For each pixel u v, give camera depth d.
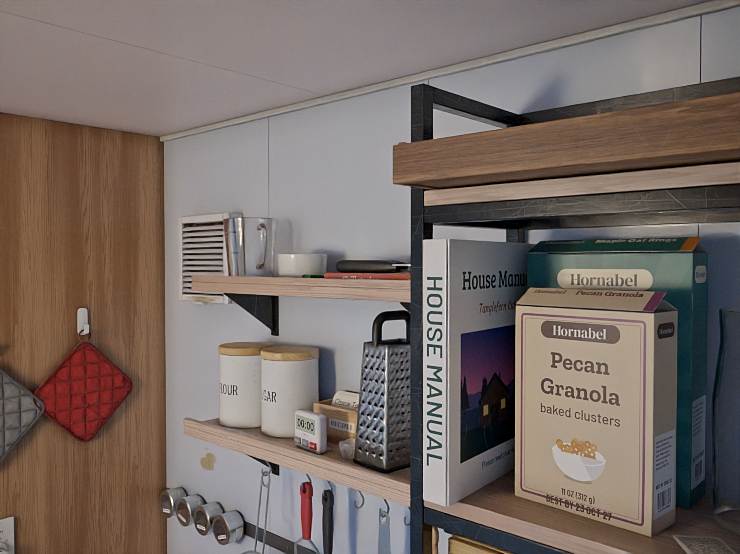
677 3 0.773
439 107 0.800
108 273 1.501
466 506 0.733
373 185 1.139
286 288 1.062
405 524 1.011
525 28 0.856
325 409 1.125
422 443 0.773
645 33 0.825
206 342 1.491
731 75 0.760
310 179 1.247
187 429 1.230
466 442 0.754
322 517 1.143
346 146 1.181
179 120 1.409
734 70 0.758
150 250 1.577
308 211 1.253
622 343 0.661
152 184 1.578
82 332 1.446
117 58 0.980
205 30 0.862
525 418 0.748
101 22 0.833
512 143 0.607
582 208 0.635
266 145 1.334
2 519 1.340
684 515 0.699
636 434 0.652
